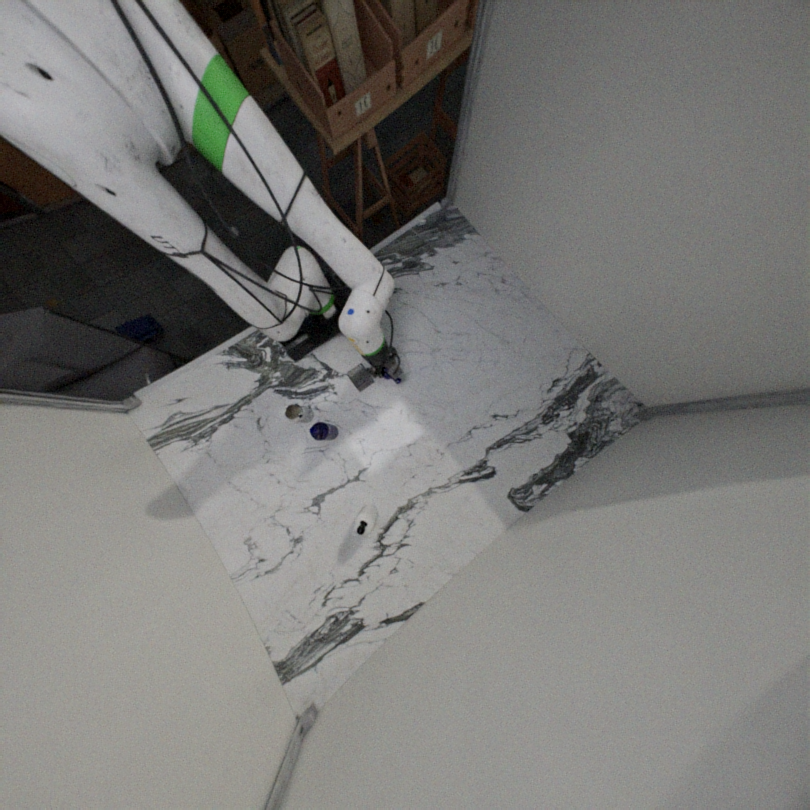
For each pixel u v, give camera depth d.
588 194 0.701
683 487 0.600
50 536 0.616
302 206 0.479
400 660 0.707
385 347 0.729
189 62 0.369
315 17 1.068
